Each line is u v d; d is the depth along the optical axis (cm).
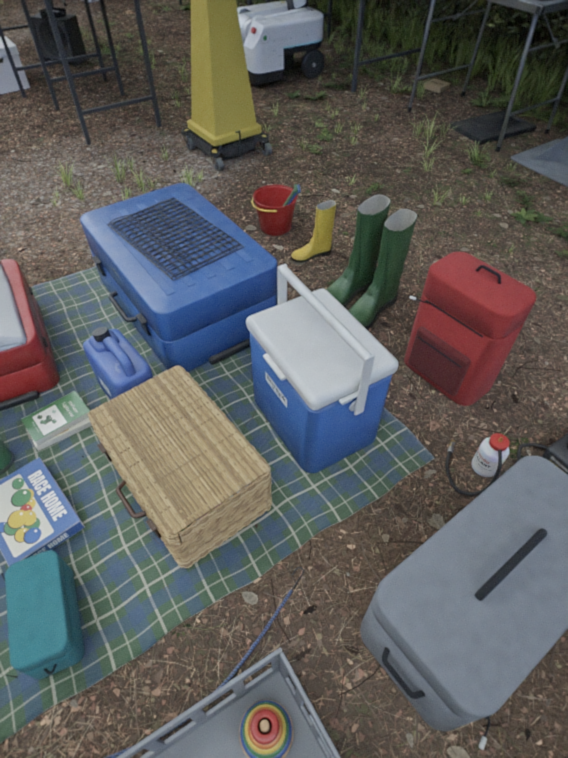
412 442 150.2
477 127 295.3
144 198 190.0
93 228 176.3
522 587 96.4
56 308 191.2
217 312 159.2
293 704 105.7
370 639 107.8
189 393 136.7
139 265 161.9
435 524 133.3
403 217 171.7
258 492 123.1
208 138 260.3
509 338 139.9
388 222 169.6
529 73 329.0
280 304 138.6
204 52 236.7
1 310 153.0
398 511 135.6
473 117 305.1
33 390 160.9
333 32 403.1
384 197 175.3
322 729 87.7
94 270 206.8
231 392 163.4
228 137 260.3
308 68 350.2
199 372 169.3
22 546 123.9
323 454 136.8
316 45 340.7
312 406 117.2
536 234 225.1
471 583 97.0
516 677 86.4
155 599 120.3
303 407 121.9
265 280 163.0
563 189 252.3
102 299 194.7
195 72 250.1
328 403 118.7
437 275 140.6
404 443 150.0
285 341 128.6
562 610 93.6
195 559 124.4
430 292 145.1
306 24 327.2
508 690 85.1
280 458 146.7
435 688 89.5
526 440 151.0
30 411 158.3
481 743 86.0
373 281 181.6
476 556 100.5
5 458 141.6
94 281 202.2
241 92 252.9
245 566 125.5
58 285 200.2
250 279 158.5
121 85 331.3
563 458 140.0
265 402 149.6
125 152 279.7
